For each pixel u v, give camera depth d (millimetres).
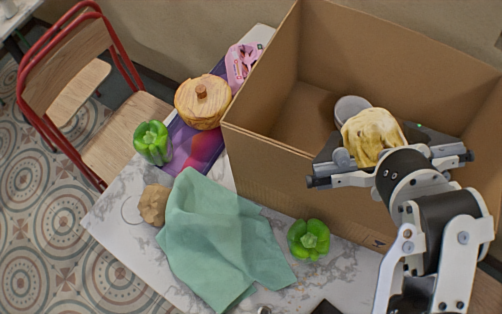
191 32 1298
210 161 754
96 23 958
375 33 598
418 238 201
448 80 590
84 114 1795
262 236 671
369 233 575
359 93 764
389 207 264
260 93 601
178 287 642
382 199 288
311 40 697
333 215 581
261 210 699
